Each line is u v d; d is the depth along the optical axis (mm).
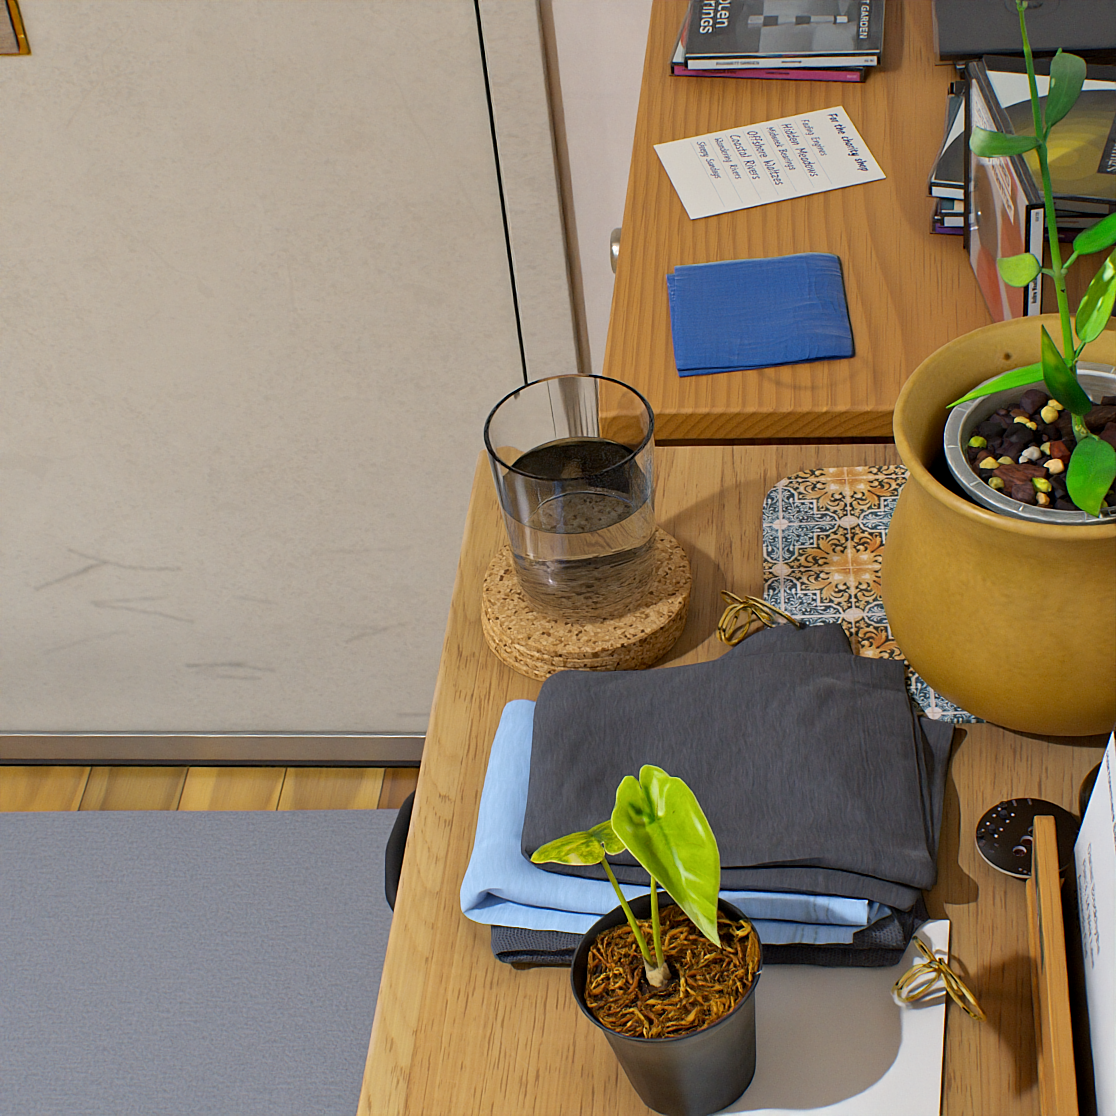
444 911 1154
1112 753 1028
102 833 2387
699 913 949
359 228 2019
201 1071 2175
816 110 1638
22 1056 2203
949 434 1213
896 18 1710
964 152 1469
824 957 1106
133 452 2195
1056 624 1138
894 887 1116
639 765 1173
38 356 2135
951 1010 1089
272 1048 2185
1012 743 1197
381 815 2372
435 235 2017
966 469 1259
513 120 1922
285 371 2121
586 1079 1080
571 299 2032
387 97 1937
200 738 2415
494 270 2034
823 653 1232
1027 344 1212
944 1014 1085
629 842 950
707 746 1178
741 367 1452
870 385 1431
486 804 1167
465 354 2092
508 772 1179
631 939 1049
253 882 2324
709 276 1510
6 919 2319
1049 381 1130
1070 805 1166
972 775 1185
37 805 2427
